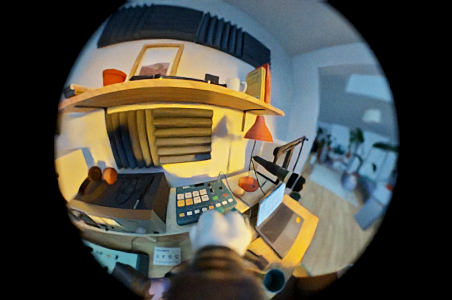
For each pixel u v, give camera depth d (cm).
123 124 18.9
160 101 27.4
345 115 93.7
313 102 52.6
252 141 62.0
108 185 10.3
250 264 12.3
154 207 14.7
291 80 67.4
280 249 15.3
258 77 30.2
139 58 11.1
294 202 41.4
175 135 33.5
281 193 40.0
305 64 44.7
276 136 78.2
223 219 8.9
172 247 15.1
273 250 16.3
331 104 103.8
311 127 59.8
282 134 84.4
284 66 55.2
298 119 72.6
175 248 15.1
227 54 32.0
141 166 28.0
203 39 21.7
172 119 31.1
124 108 18.6
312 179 155.6
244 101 28.5
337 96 65.7
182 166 42.2
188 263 10.9
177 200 25.7
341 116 114.4
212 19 16.0
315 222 21.4
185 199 27.2
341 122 145.3
